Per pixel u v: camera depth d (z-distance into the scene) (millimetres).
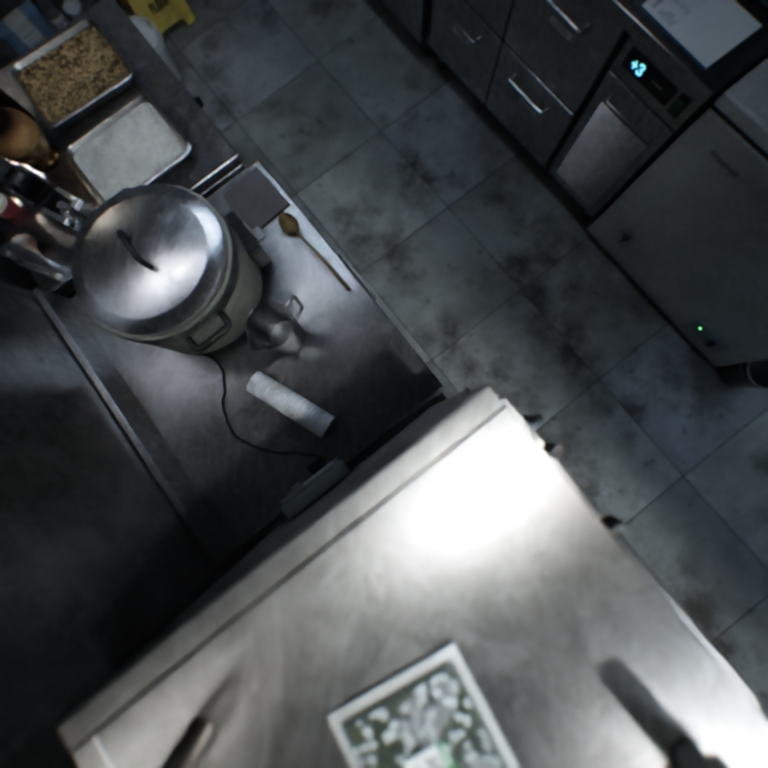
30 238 1081
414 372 1047
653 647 378
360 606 396
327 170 2065
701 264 1499
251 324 937
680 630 378
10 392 754
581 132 1555
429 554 399
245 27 2204
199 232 838
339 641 393
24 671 493
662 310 1819
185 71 2187
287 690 389
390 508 407
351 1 2191
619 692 374
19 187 1002
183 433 1058
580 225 1954
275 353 1073
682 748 360
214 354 1082
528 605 388
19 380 793
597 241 1884
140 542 778
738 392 1811
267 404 1056
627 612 383
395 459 414
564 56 1405
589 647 380
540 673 380
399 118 2082
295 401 989
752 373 1774
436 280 1954
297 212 1124
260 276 1055
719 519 1744
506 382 1872
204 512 993
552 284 1922
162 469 962
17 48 1964
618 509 1771
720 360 1727
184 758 349
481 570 394
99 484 787
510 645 384
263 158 2092
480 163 2025
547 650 382
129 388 1078
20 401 759
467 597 392
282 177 2074
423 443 414
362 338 1066
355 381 1052
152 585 734
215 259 836
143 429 1006
